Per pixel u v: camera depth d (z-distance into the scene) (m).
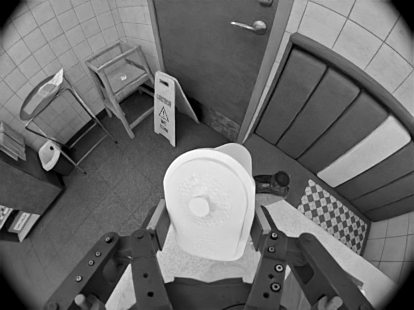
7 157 0.523
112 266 0.067
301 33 0.424
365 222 0.601
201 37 0.754
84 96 1.199
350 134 0.472
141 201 1.126
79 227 0.972
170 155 1.328
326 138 0.574
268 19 0.470
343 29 0.303
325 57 0.365
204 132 1.451
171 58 1.060
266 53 0.591
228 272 0.330
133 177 1.221
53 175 1.029
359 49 0.308
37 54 0.604
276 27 0.466
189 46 0.862
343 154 0.561
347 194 0.649
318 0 0.287
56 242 0.869
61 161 1.047
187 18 0.693
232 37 0.646
